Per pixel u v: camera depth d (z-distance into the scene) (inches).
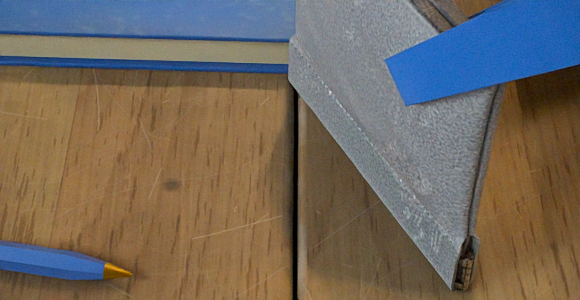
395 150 15.04
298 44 17.26
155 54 18.03
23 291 15.16
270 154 16.93
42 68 18.03
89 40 17.87
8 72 17.95
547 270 15.64
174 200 16.28
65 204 16.18
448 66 13.11
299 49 17.25
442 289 15.37
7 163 16.67
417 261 15.67
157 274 15.40
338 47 15.40
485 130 13.75
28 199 16.22
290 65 17.68
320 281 15.40
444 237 15.04
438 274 15.53
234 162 16.81
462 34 12.71
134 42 17.89
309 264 15.58
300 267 15.59
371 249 15.79
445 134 13.93
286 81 18.00
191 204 16.24
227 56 18.05
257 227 15.99
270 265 15.55
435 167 14.40
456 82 13.12
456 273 15.21
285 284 15.36
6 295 15.11
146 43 17.90
